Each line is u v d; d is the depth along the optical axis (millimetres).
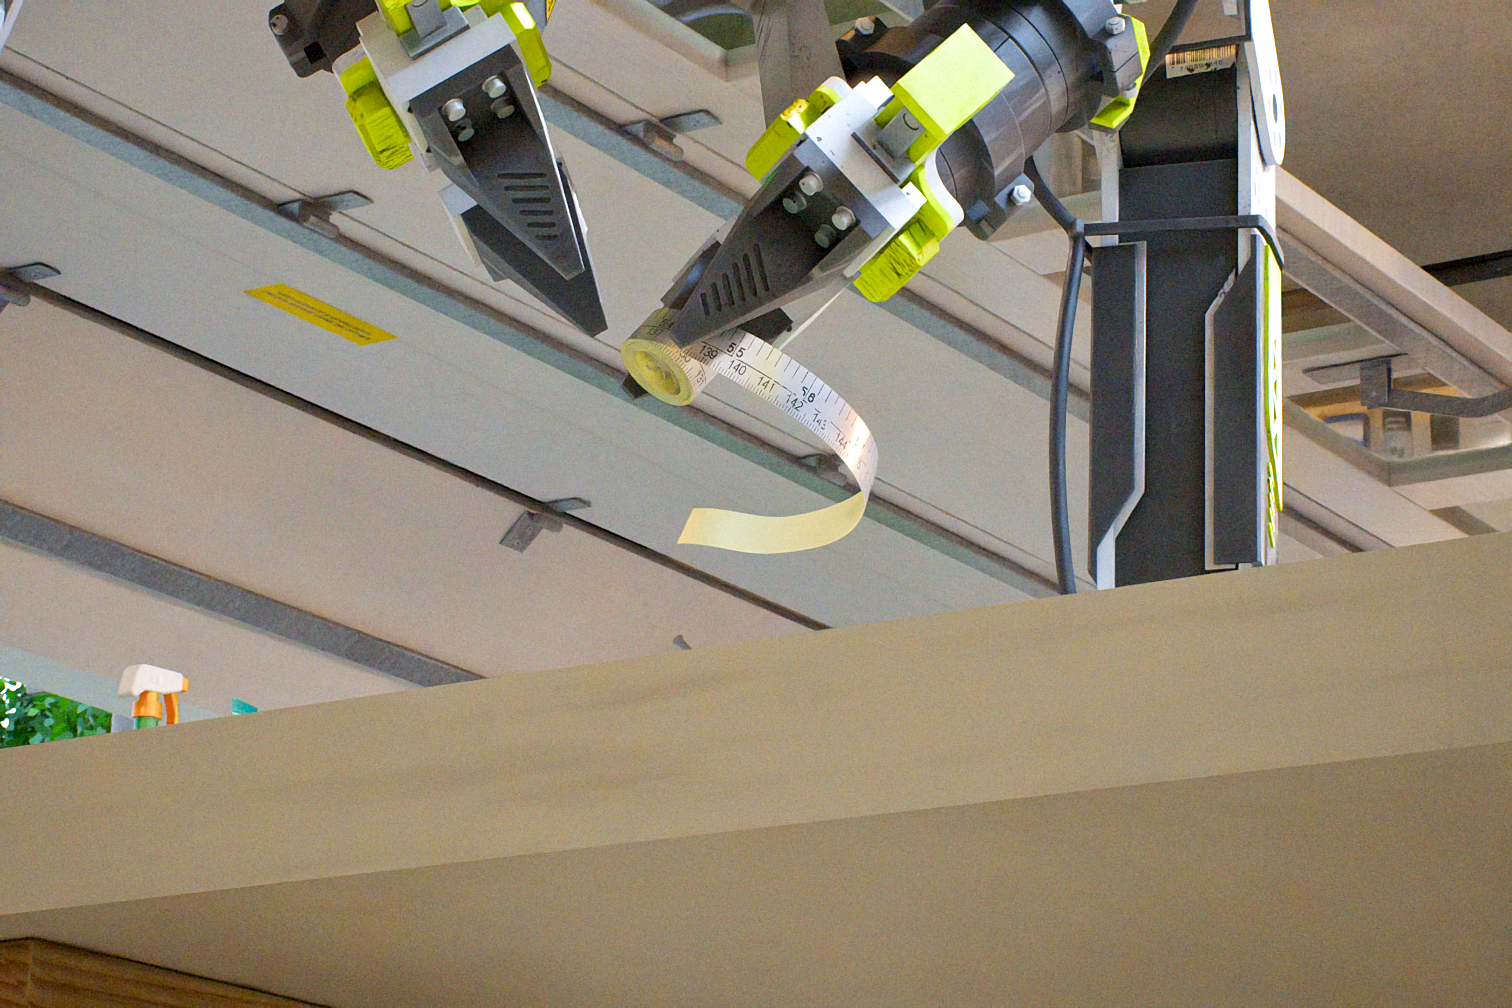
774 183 1190
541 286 1261
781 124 1239
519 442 6126
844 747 711
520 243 1268
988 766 694
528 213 1215
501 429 6067
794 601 6952
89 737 814
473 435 6099
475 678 6616
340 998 900
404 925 814
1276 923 789
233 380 5864
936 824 711
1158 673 680
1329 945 809
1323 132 5520
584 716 745
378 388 5894
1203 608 678
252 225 5261
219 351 5752
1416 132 5511
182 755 799
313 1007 903
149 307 5579
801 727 718
